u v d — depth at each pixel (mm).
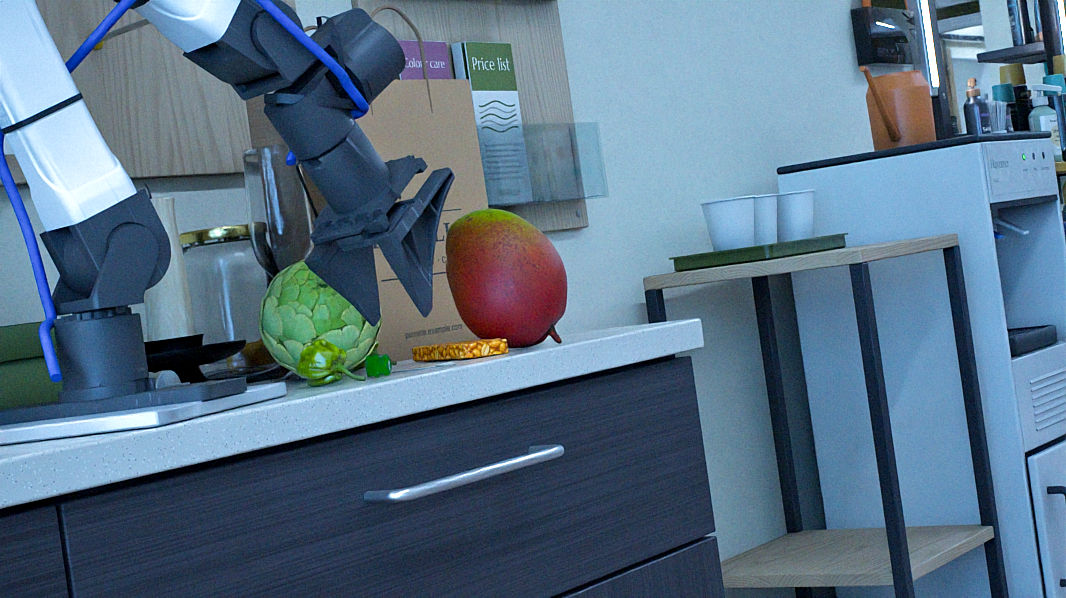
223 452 1266
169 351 1643
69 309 1334
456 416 1499
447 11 2314
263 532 1303
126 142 1846
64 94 1317
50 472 1143
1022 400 2715
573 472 1626
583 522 1630
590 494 1644
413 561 1434
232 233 1754
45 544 1146
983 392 2718
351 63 1466
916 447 2786
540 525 1577
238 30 1397
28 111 1300
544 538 1579
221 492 1274
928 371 2765
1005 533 2717
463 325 1868
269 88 1440
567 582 1600
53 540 1151
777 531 2893
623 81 2668
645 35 2733
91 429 1237
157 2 1374
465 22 2343
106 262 1309
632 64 2694
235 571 1277
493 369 1530
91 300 1302
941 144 2723
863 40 3369
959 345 2664
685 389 1800
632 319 2615
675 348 1773
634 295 2626
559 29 2520
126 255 1317
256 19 1407
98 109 1821
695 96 2836
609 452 1677
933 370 2760
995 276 2692
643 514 1712
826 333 2857
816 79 3190
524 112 2428
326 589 1350
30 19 1305
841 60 3282
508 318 1632
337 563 1363
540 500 1581
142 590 1206
